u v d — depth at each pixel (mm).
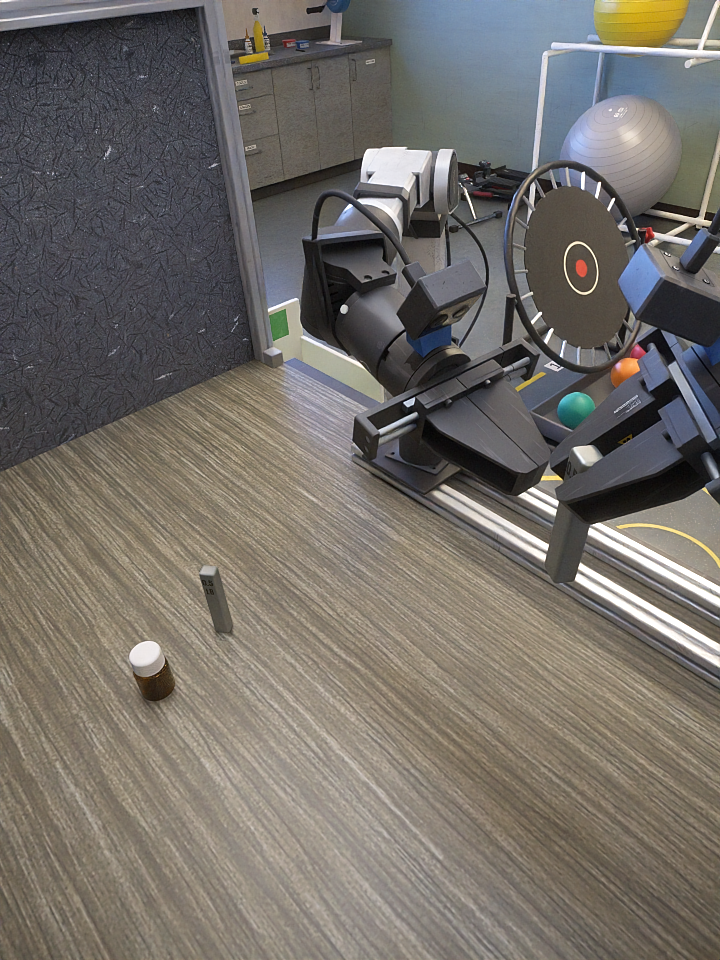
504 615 815
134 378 1192
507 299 2233
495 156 4898
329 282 504
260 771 679
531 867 596
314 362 2156
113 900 594
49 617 854
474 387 460
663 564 825
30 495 1050
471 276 425
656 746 676
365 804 648
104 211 1035
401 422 449
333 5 4893
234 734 713
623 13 3314
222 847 624
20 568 926
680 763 661
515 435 443
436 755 682
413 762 678
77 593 883
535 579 857
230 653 795
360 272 493
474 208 4592
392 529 944
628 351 2785
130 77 979
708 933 550
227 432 1155
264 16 5001
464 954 548
